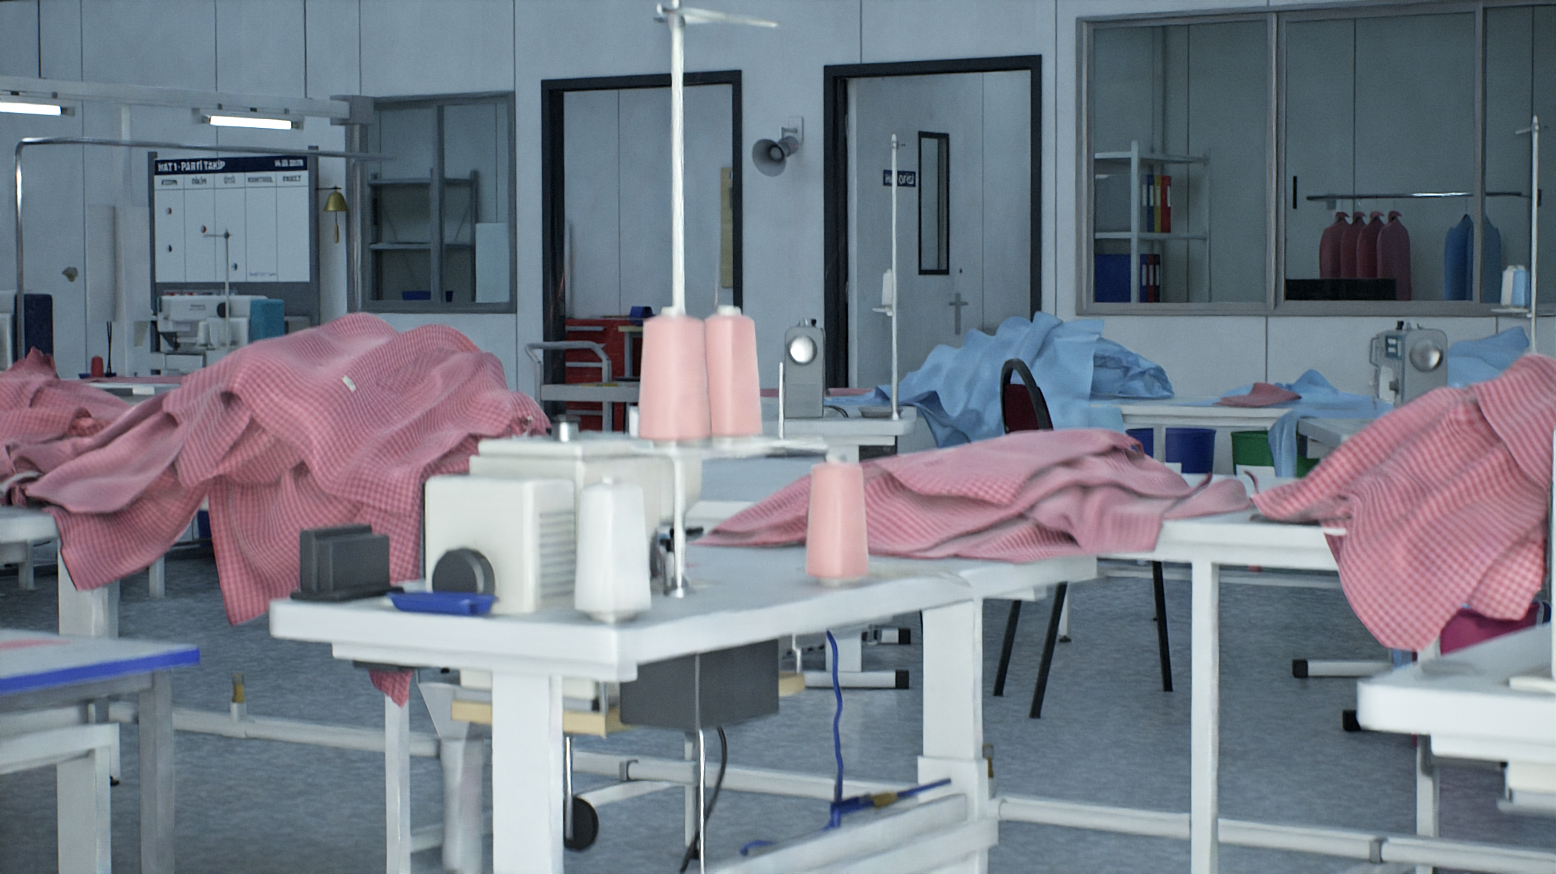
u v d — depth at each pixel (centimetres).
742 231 1387.4
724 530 437.4
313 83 1528.2
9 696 342.4
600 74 1428.2
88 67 1616.2
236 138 1559.1
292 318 1509.3
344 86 1516.8
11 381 585.5
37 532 494.6
